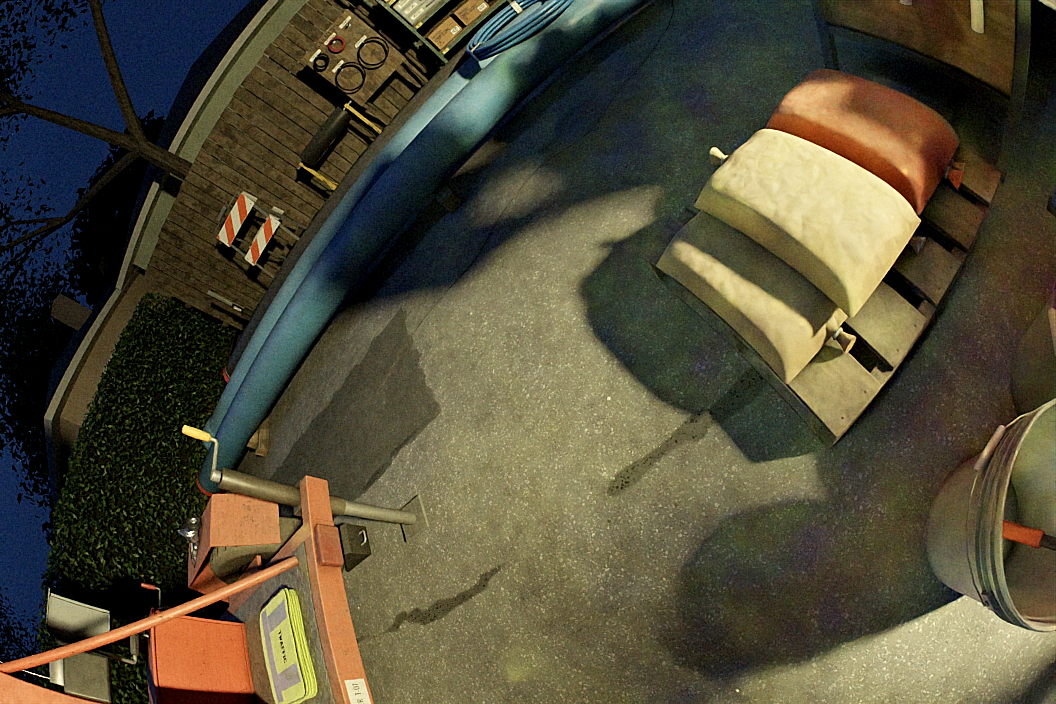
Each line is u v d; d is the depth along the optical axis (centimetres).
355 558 134.1
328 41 276.9
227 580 114.0
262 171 370.6
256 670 81.8
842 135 49.0
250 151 348.7
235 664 81.6
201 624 83.0
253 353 261.8
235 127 323.5
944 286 41.3
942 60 31.5
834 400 53.6
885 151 41.8
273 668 69.2
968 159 36.7
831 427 52.5
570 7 149.6
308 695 59.4
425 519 123.6
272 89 314.6
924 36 30.5
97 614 73.9
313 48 275.6
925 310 44.9
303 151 342.5
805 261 52.6
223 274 425.8
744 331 66.4
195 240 379.6
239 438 245.5
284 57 296.5
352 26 275.6
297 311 209.4
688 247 75.8
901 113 38.7
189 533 99.7
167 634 70.5
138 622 47.5
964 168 36.1
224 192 363.3
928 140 34.8
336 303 216.1
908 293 54.1
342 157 403.2
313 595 75.1
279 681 65.7
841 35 56.7
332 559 80.5
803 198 51.7
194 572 100.1
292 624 71.1
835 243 46.6
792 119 58.8
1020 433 16.9
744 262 65.6
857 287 45.1
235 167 351.7
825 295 53.6
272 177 381.0
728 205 64.8
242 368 267.0
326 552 80.7
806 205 51.0
